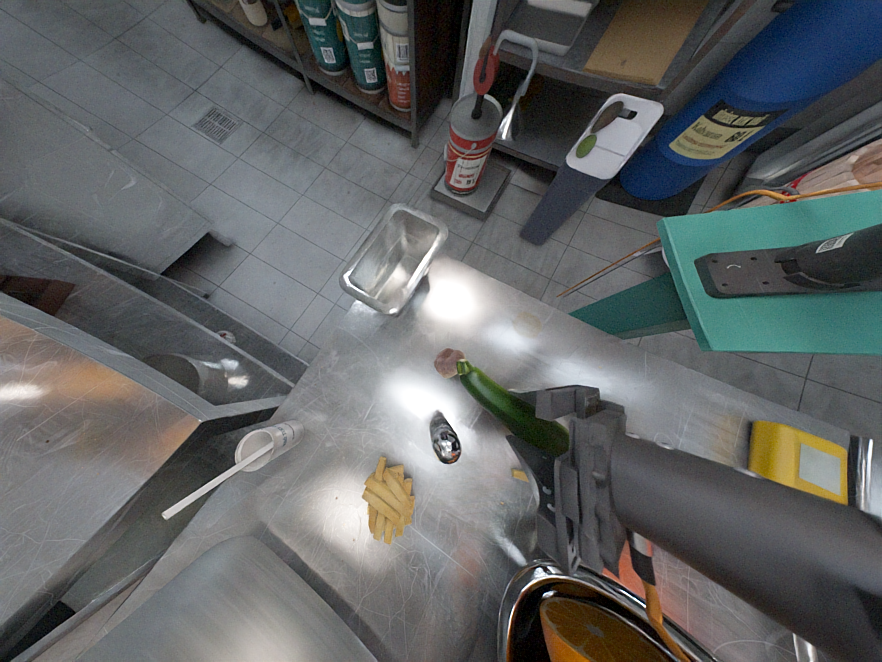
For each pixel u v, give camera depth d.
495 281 0.384
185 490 0.594
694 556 0.114
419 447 0.316
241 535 0.296
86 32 1.835
